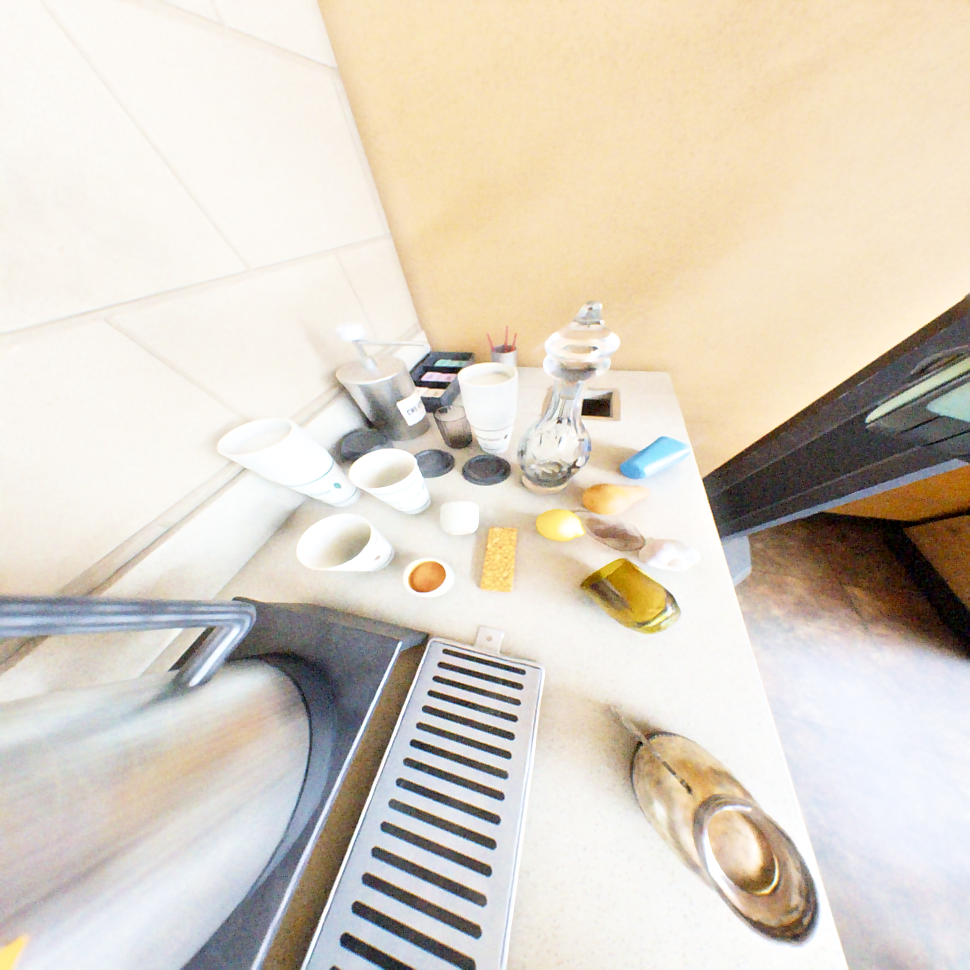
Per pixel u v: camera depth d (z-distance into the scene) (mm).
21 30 187
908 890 610
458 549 396
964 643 894
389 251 572
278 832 138
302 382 447
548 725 261
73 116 211
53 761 89
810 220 432
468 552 392
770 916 149
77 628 101
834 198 408
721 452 964
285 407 429
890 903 601
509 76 369
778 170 395
